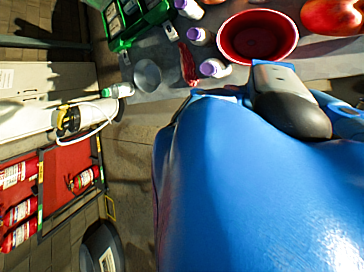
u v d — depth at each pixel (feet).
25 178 4.336
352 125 0.261
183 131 0.183
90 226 5.426
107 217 5.381
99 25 7.368
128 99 1.923
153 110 4.261
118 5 1.970
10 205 4.292
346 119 0.273
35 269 4.184
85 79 6.523
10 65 4.840
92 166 5.882
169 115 3.846
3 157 4.692
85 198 5.682
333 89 1.983
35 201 4.255
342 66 0.728
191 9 1.095
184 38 1.398
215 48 1.181
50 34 7.683
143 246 4.060
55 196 5.031
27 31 6.934
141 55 1.820
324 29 0.670
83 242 5.111
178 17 1.471
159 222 0.177
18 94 4.651
